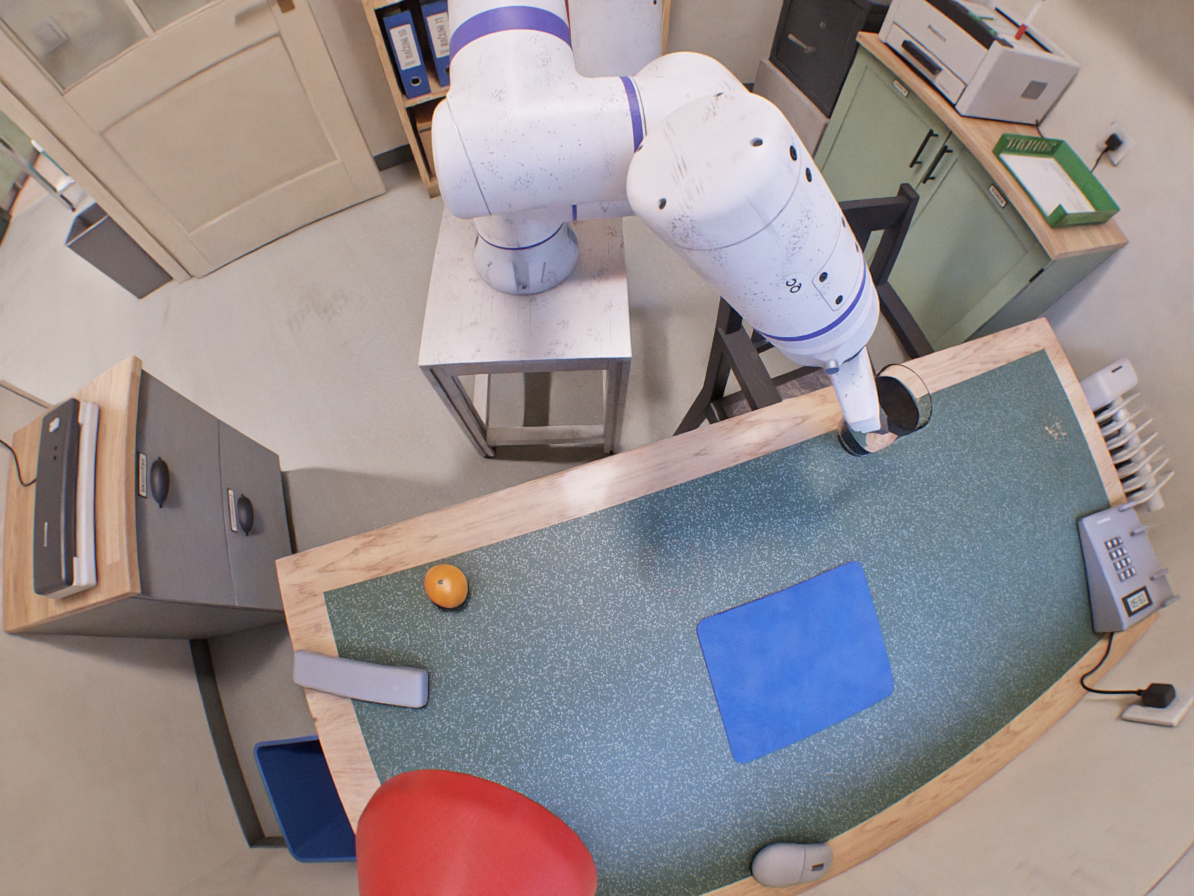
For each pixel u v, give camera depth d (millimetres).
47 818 467
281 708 1188
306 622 566
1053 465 616
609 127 289
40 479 556
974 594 562
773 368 1491
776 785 502
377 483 1395
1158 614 523
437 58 1165
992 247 942
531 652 559
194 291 1648
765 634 558
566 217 760
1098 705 457
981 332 1134
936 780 485
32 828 431
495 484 1392
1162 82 519
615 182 320
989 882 304
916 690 528
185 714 1002
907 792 484
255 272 1654
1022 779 432
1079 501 596
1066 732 457
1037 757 453
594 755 521
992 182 848
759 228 222
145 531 679
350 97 1403
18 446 658
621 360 884
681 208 222
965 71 765
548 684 548
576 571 587
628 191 253
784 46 1389
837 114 1277
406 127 1352
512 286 887
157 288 1665
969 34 695
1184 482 766
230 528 978
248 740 1149
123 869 561
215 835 869
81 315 1668
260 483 1179
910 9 799
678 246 253
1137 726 360
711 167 213
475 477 1398
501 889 163
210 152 1187
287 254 1672
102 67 732
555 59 288
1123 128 653
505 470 1404
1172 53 471
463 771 514
